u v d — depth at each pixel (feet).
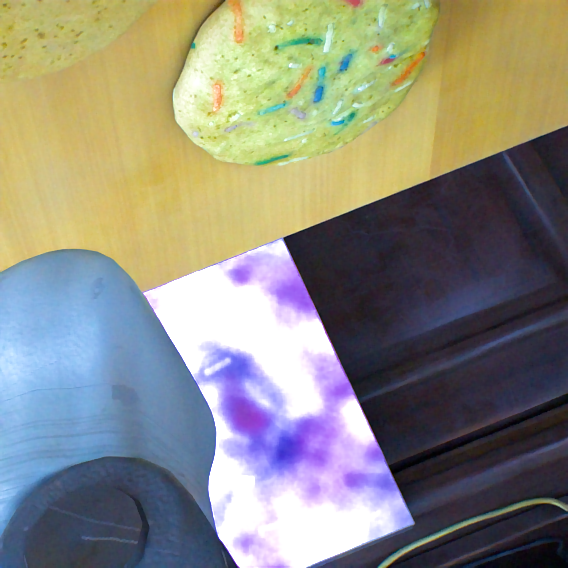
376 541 4.264
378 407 4.537
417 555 4.641
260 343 4.454
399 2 1.166
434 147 1.446
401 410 4.523
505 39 1.331
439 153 1.459
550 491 4.588
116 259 1.411
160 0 1.121
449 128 1.426
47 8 1.018
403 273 4.714
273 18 1.129
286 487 4.303
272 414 4.378
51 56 1.068
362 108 1.261
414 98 1.360
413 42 1.212
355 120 1.275
